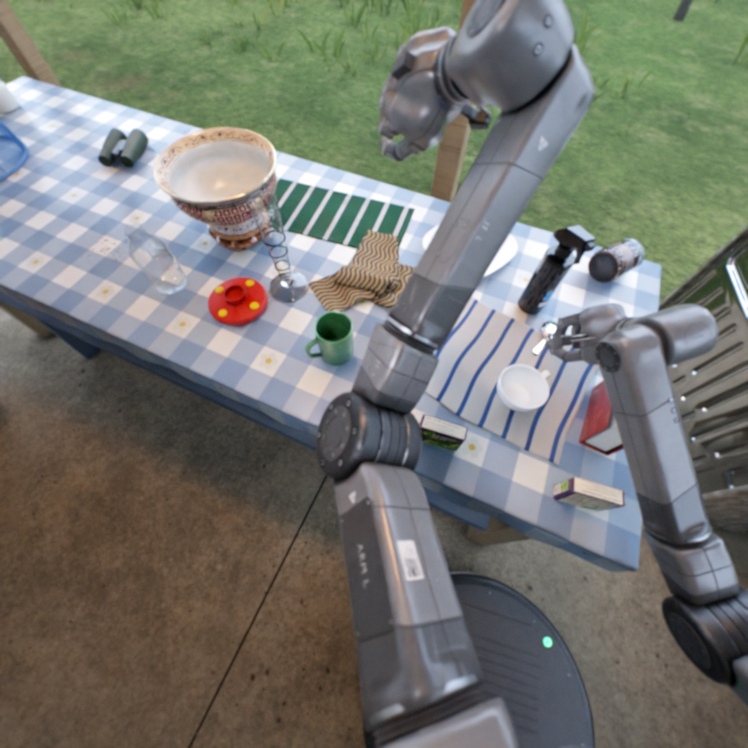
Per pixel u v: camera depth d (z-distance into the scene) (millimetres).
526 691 899
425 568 319
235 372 769
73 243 948
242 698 1083
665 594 1230
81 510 1331
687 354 480
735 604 481
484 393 753
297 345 805
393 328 401
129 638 1149
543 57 301
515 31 285
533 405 707
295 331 823
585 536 624
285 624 1173
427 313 386
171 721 1056
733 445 983
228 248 934
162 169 801
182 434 1477
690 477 490
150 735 1041
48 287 874
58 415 1508
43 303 854
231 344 803
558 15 291
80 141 1172
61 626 1162
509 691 898
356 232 980
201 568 1246
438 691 253
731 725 1071
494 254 385
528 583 1240
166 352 791
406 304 416
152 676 1105
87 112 1257
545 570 1259
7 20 1668
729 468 997
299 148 2518
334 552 1276
